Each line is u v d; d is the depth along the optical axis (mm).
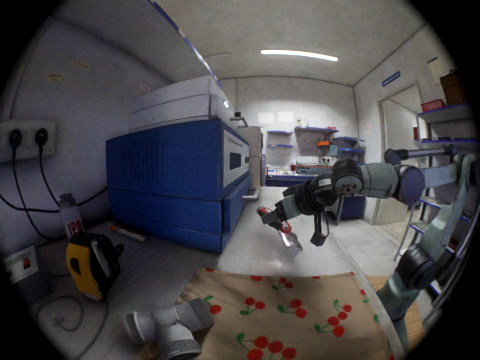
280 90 2238
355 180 127
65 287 54
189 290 144
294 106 2232
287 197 210
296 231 309
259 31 1112
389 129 1236
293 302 121
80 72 150
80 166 230
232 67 2006
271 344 69
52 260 73
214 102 226
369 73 1214
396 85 740
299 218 383
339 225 1752
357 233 1422
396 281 87
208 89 220
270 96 2298
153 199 239
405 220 1271
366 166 132
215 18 899
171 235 242
